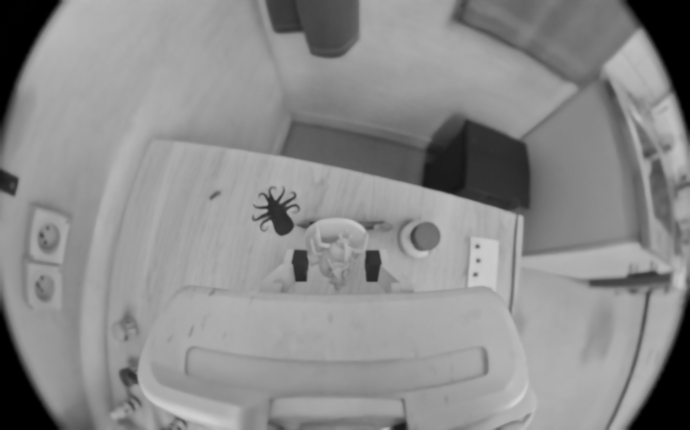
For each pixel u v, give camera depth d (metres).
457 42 0.538
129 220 0.307
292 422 0.071
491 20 0.379
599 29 0.205
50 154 0.138
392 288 0.132
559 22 0.275
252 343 0.093
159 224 0.308
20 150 0.079
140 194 0.317
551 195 0.621
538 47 0.379
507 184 0.673
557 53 0.361
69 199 0.189
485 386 0.073
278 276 0.139
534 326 0.996
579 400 0.845
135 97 0.276
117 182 0.289
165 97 0.350
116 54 0.196
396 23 0.538
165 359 0.075
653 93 0.206
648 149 0.327
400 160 1.164
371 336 0.099
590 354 0.933
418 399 0.073
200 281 0.294
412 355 0.090
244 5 0.459
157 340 0.080
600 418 0.739
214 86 0.497
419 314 0.108
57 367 0.121
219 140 0.601
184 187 0.322
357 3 0.445
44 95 0.096
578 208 0.488
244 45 0.551
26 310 0.088
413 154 1.174
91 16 0.109
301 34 0.640
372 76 0.786
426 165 1.133
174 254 0.300
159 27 0.254
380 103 0.930
